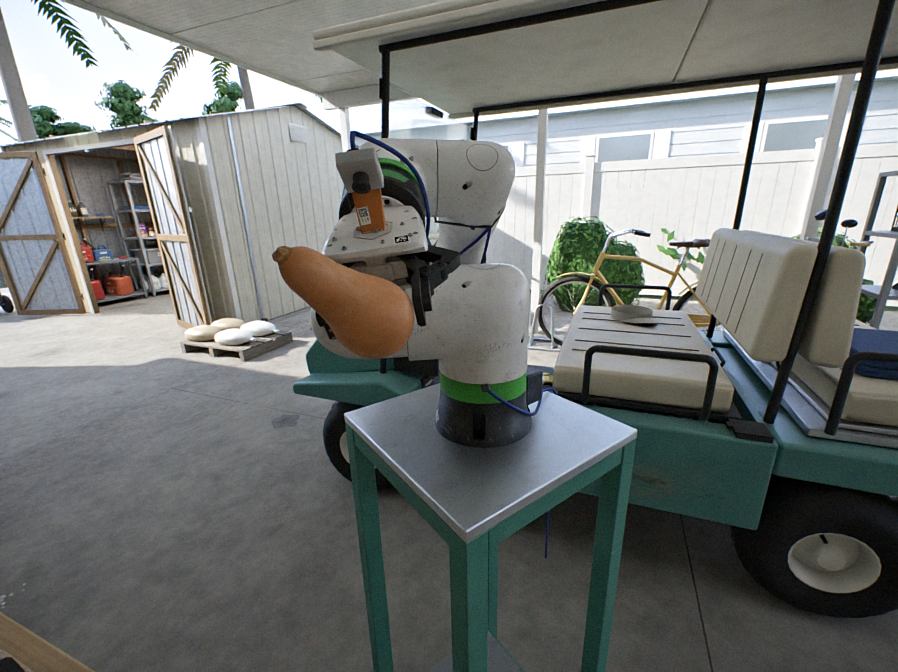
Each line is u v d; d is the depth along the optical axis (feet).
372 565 2.506
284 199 16.380
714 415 4.057
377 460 1.991
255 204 15.092
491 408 1.877
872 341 4.242
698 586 4.483
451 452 1.871
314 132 17.578
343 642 3.991
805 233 10.249
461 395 1.890
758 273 4.051
